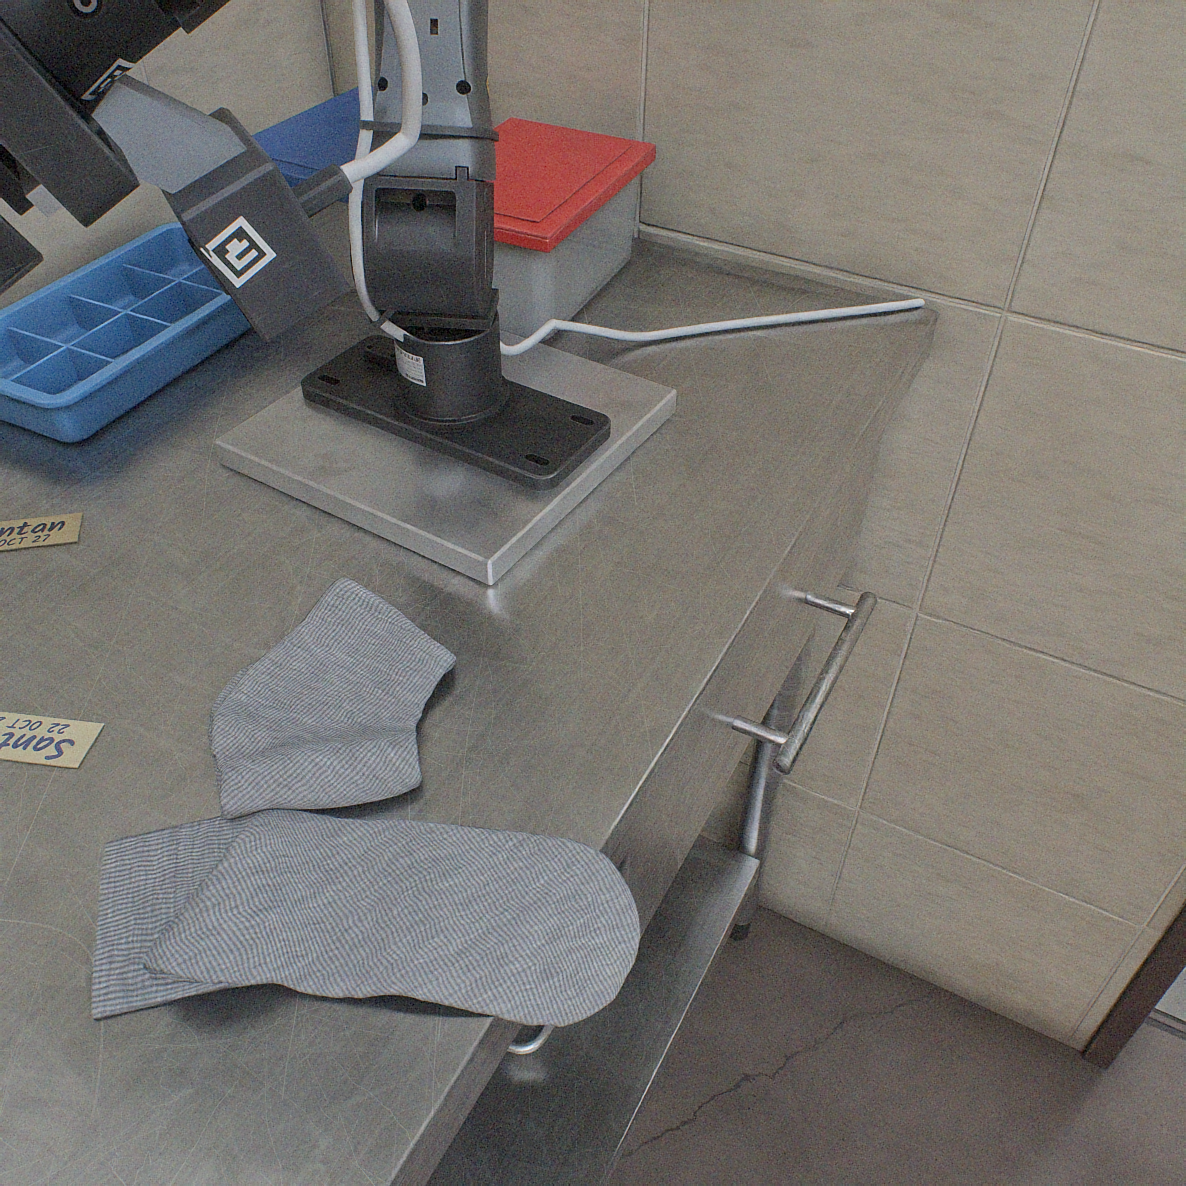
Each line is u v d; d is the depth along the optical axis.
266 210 0.317
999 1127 1.205
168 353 0.710
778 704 1.057
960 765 1.086
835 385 0.736
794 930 1.379
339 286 0.339
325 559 0.595
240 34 0.847
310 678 0.522
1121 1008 1.177
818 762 1.184
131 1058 0.392
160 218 0.837
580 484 0.626
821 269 0.843
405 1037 0.399
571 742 0.503
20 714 0.508
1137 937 1.115
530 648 0.547
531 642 0.551
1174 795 0.982
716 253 0.876
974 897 1.195
